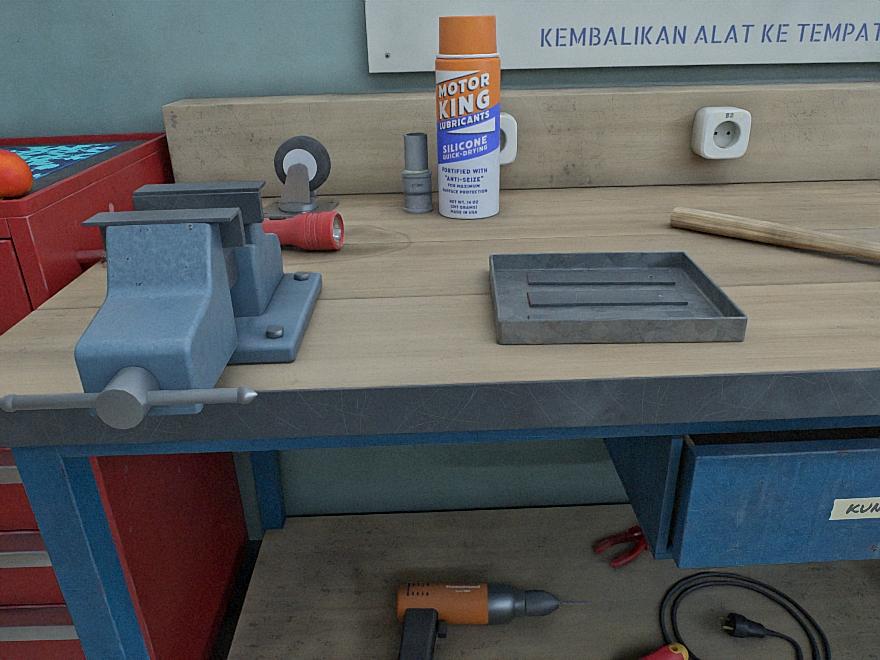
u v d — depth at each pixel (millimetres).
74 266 763
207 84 1054
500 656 1067
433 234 834
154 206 531
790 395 502
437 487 1394
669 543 624
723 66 1066
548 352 534
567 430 559
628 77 1069
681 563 588
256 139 995
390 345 552
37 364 536
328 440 556
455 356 531
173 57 1036
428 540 1312
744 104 995
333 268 728
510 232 834
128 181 910
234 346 499
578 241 795
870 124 1012
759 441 748
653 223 856
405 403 494
